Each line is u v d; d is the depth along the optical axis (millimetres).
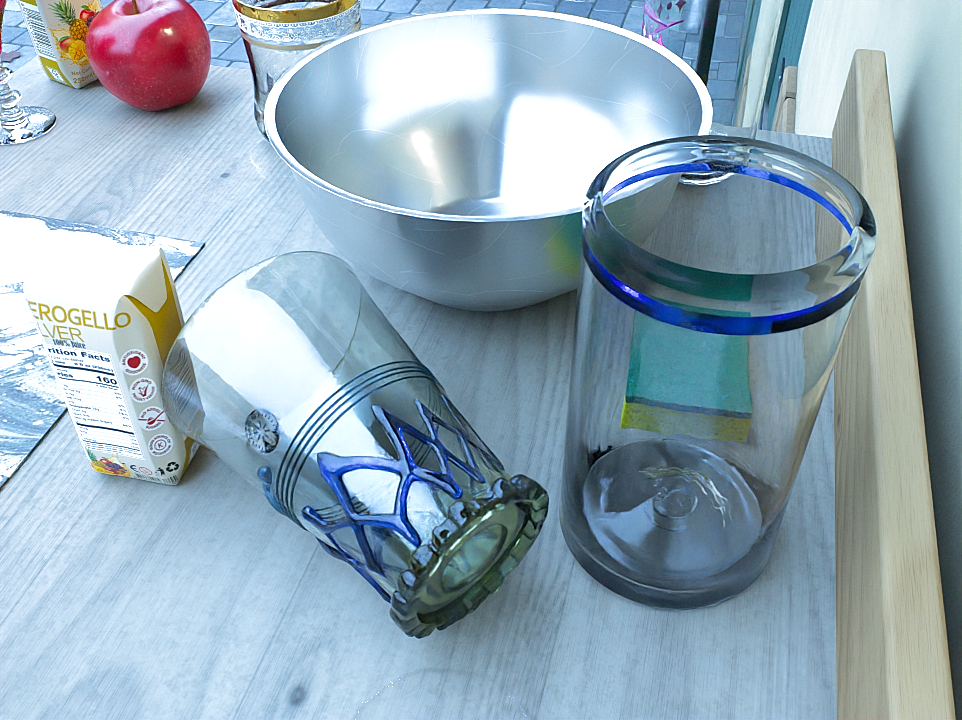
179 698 323
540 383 436
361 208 391
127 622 345
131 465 381
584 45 518
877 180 451
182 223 537
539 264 401
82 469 400
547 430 414
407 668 330
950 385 381
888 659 266
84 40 647
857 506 337
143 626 344
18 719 318
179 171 580
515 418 420
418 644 337
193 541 372
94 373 347
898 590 282
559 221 382
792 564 360
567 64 528
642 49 494
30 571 362
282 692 324
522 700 321
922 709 254
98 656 335
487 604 349
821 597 349
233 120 627
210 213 545
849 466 363
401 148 539
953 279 404
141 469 382
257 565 363
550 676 327
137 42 588
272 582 357
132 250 346
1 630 343
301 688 325
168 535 374
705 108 439
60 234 528
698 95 450
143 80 600
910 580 284
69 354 342
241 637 340
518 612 346
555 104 541
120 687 326
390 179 531
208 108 640
